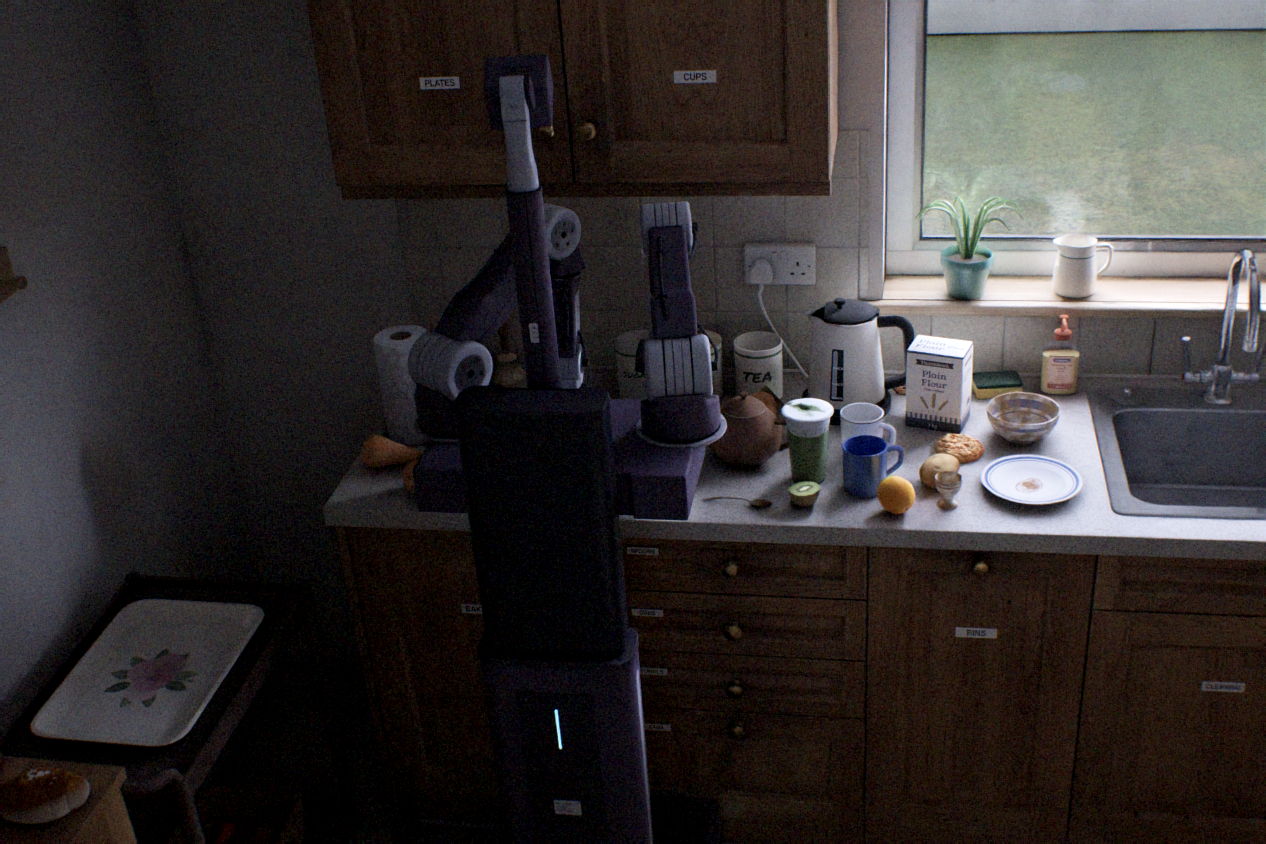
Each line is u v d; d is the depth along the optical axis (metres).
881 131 2.880
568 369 2.552
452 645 2.932
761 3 2.490
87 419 2.905
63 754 2.482
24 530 2.698
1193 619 2.594
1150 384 2.985
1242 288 2.972
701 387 2.277
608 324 3.185
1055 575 2.601
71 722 2.554
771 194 2.673
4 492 2.634
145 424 3.133
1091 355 3.017
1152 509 2.561
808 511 2.643
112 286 2.986
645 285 3.125
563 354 2.540
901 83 2.961
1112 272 3.071
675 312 2.310
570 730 2.372
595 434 2.118
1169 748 2.739
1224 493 2.907
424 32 2.621
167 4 3.020
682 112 2.607
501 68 2.058
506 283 2.381
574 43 2.580
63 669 2.686
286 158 3.141
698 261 3.076
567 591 2.258
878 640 2.738
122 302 3.027
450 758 3.087
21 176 2.661
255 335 3.372
